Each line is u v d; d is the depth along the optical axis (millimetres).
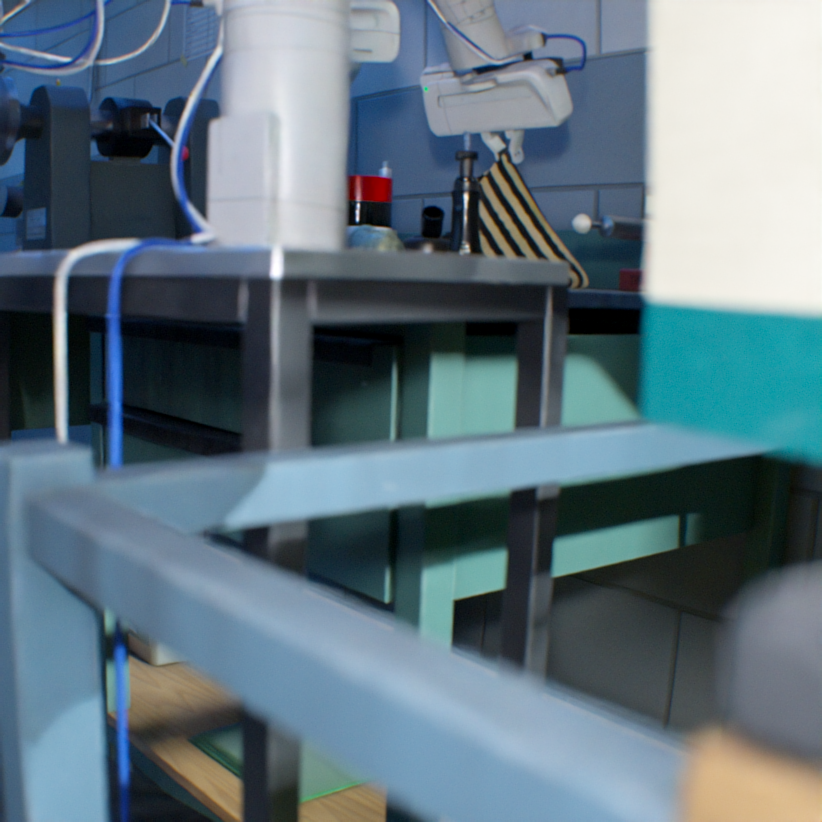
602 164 1534
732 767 159
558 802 198
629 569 1563
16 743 467
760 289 303
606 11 1489
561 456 635
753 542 1310
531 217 1260
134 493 477
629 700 1577
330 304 584
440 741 227
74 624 464
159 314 632
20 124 1616
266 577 323
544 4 1589
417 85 1862
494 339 992
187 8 2535
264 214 699
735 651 158
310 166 704
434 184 1852
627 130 1487
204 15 2468
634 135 1478
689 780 166
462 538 1008
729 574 1412
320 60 694
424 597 953
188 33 2539
